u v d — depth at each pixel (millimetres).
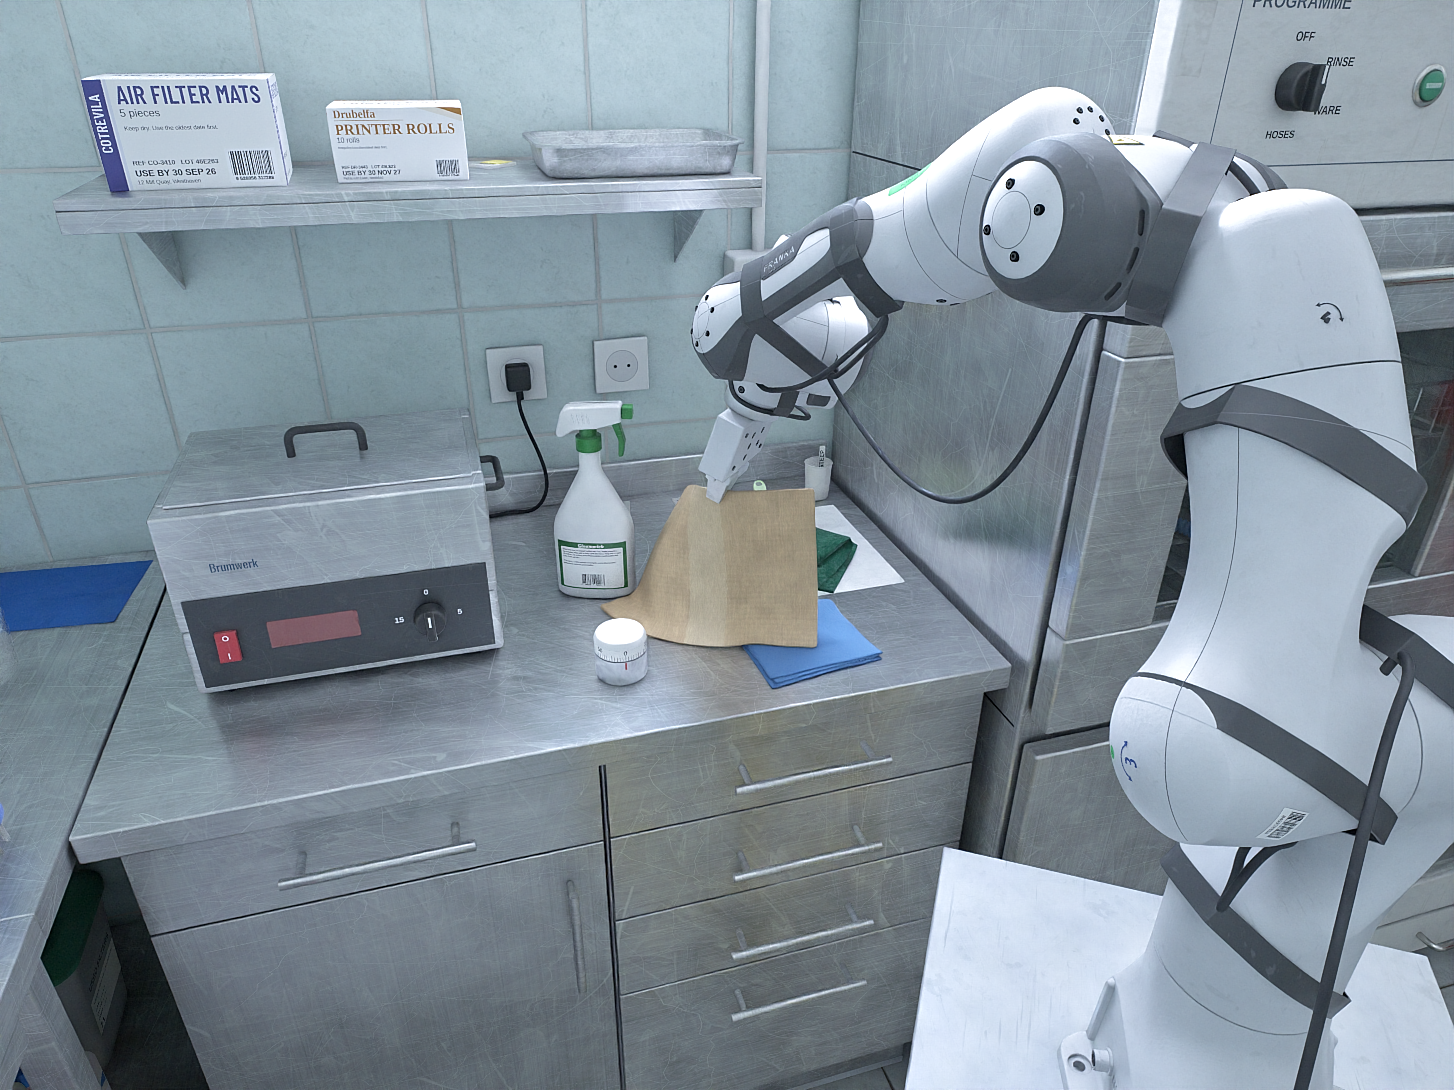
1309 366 502
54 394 1300
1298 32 853
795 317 919
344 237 1317
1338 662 487
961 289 762
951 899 859
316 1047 1184
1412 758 494
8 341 1258
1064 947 815
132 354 1306
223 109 1046
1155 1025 636
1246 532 520
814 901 1333
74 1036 935
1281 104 873
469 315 1412
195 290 1293
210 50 1180
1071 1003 768
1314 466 501
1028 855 1278
